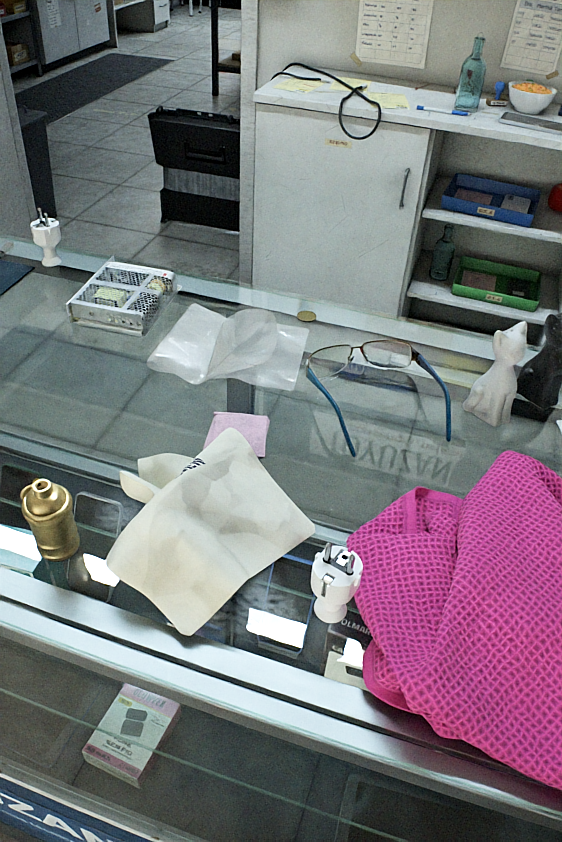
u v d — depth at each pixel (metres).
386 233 1.885
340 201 1.869
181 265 2.840
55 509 0.506
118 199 3.324
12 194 2.564
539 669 0.458
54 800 0.825
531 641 0.464
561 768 0.417
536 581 0.496
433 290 2.036
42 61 4.967
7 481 1.043
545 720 0.442
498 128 1.621
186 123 2.684
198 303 0.891
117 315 0.781
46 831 0.973
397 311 2.039
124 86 4.857
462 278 2.093
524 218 1.792
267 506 0.571
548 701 0.449
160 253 2.913
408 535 0.550
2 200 2.516
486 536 0.523
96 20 5.419
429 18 1.808
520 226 1.811
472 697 0.441
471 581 0.486
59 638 0.501
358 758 0.451
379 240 1.906
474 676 0.453
